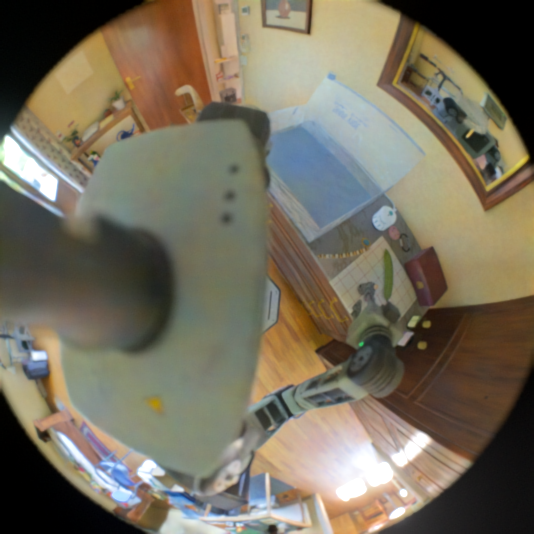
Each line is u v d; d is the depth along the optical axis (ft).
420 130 1.114
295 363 4.460
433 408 0.779
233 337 0.302
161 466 0.337
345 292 1.948
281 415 1.129
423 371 1.332
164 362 0.290
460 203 1.142
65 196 4.204
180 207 0.348
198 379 0.286
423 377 1.249
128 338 0.222
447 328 1.523
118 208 0.352
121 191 0.362
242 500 1.953
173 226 0.340
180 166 0.370
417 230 2.043
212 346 0.298
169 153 0.380
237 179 0.359
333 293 2.262
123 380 0.277
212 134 0.390
